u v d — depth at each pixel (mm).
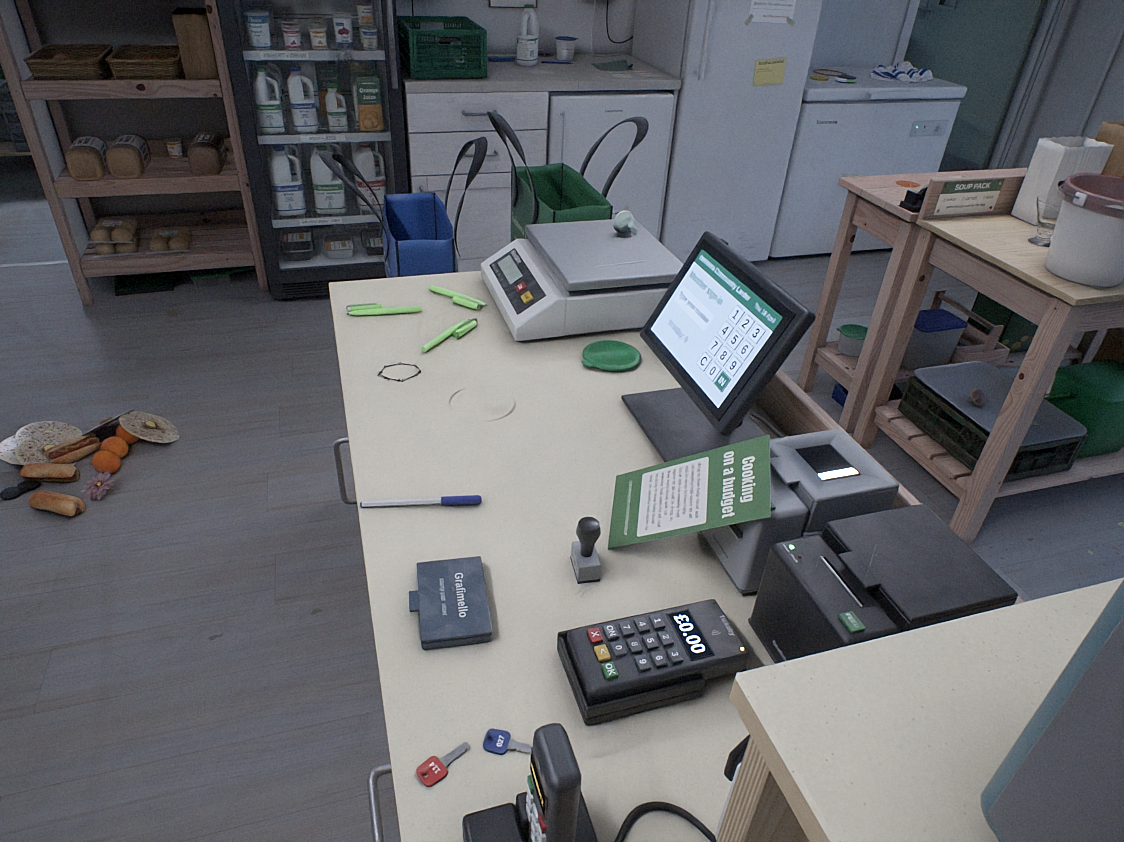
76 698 1649
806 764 295
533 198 1650
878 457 2532
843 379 2621
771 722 310
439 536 896
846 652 341
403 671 738
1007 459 2014
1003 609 367
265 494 2233
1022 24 4457
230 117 2935
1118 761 214
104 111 3191
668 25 3266
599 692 686
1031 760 244
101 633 1794
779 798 364
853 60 4073
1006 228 2100
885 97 3513
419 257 1563
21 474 2190
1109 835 219
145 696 1661
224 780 1513
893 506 902
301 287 3236
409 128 2969
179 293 3299
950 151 5073
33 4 2929
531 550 884
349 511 2188
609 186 1673
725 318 982
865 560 704
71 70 2736
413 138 2995
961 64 4897
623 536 884
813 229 3851
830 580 697
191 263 3195
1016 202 2171
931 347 2728
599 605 819
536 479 994
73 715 1615
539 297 1294
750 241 3734
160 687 1682
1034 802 245
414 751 670
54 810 1449
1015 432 1958
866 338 2462
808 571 706
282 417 2562
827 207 3802
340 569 1999
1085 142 2120
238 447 2414
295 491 2250
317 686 1702
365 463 1005
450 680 732
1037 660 343
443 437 1061
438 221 1816
